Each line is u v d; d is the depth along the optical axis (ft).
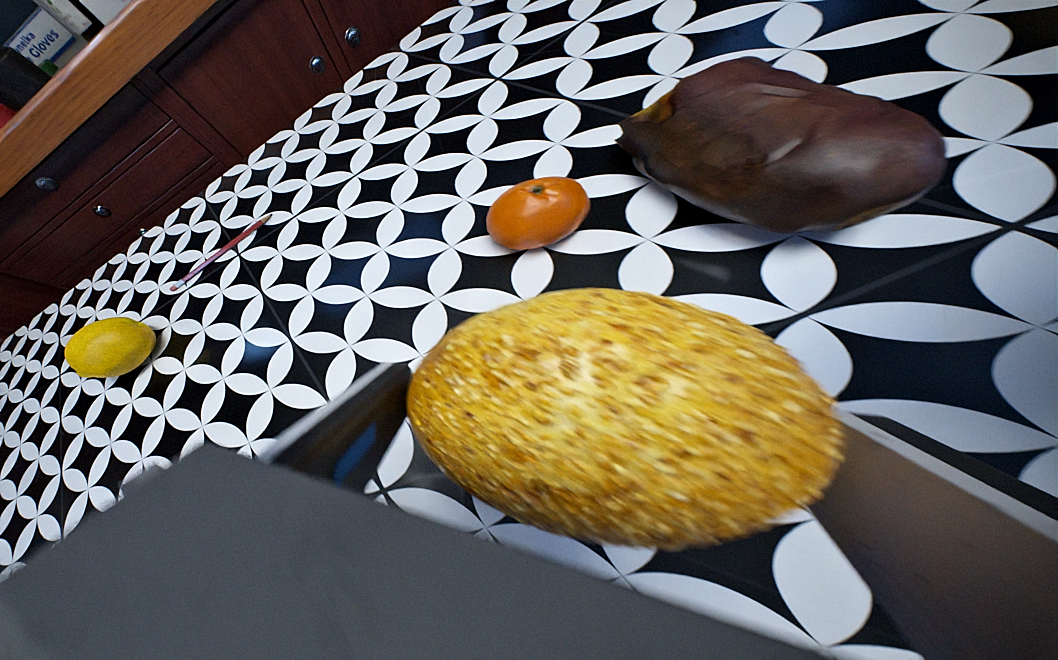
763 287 0.551
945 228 0.489
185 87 1.890
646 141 0.635
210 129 2.130
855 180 0.427
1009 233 0.461
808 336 0.507
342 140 1.216
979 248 0.467
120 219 2.428
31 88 1.824
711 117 0.542
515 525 0.571
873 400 0.456
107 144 1.988
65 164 1.996
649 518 0.172
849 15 0.653
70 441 1.225
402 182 1.003
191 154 2.219
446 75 1.105
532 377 0.181
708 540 0.178
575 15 0.962
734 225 0.601
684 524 0.169
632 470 0.165
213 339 1.099
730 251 0.589
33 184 2.024
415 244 0.893
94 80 1.643
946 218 0.492
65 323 1.618
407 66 1.219
